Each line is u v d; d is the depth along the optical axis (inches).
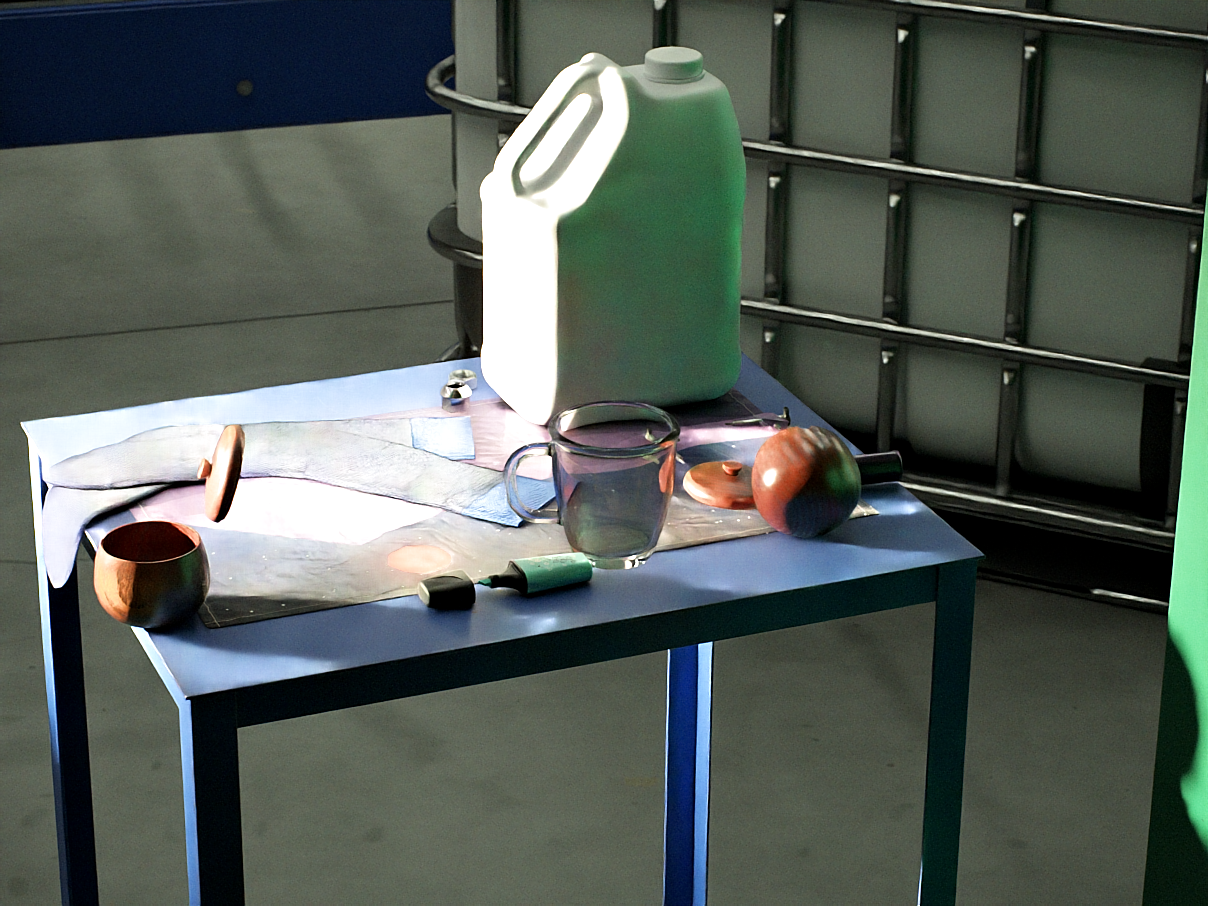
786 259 155.38
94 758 138.92
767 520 84.59
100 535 84.95
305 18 194.00
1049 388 151.87
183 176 212.91
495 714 143.02
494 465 89.43
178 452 89.36
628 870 130.62
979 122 148.33
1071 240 148.54
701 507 86.92
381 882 129.57
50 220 204.44
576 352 90.50
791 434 84.35
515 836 133.07
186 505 86.72
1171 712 79.87
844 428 160.23
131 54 191.75
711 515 86.44
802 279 155.50
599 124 89.60
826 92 151.13
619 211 89.32
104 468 88.30
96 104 192.36
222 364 181.75
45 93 191.18
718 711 143.48
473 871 130.43
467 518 86.11
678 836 106.91
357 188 210.93
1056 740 141.26
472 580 82.54
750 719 142.81
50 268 196.18
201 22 192.21
